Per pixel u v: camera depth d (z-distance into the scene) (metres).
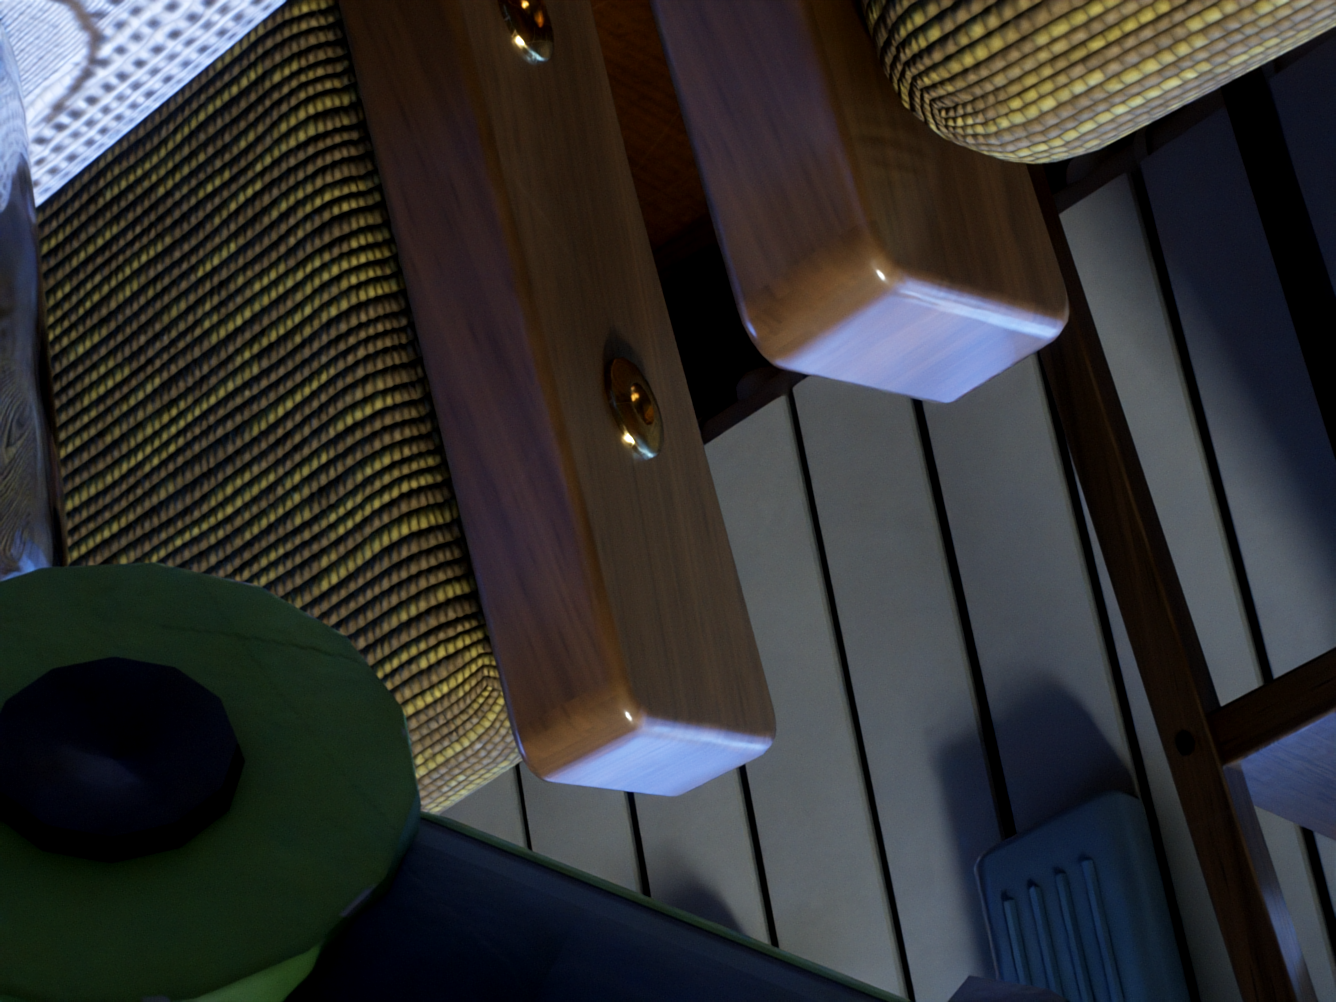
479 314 0.524
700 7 0.420
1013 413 1.626
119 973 0.065
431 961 0.067
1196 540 1.537
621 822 1.745
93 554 0.582
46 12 0.371
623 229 0.563
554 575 0.510
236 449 0.559
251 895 0.068
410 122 0.535
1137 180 1.628
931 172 0.423
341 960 0.067
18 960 0.065
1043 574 1.592
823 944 1.636
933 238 0.415
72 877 0.068
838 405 1.703
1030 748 1.576
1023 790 1.573
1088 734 1.555
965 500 1.635
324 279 0.546
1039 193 1.190
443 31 0.534
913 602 1.642
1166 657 1.115
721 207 0.415
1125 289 1.595
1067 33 0.401
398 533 0.534
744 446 1.743
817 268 0.406
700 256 1.907
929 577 1.639
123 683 0.072
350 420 0.541
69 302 0.590
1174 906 1.576
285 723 0.072
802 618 1.690
